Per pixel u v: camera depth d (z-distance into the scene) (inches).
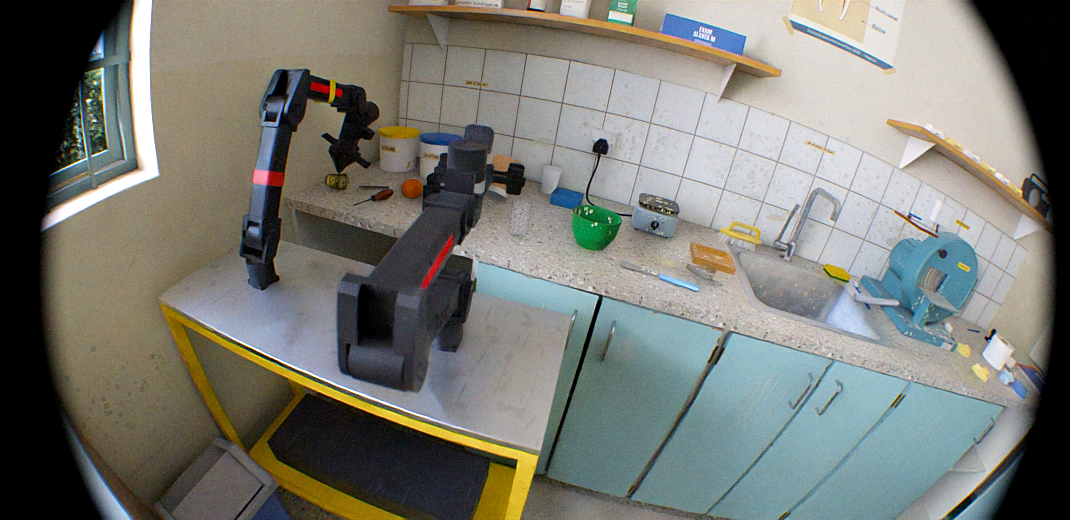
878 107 36.68
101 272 17.41
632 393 37.39
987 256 37.73
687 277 36.19
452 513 33.58
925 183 37.97
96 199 16.08
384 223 35.24
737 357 32.50
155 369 24.05
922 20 28.36
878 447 33.14
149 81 17.31
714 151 45.92
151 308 23.18
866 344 30.88
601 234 35.62
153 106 18.60
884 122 37.25
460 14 40.28
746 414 35.28
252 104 29.01
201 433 30.26
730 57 33.87
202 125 24.25
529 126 50.55
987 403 26.19
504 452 20.87
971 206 36.50
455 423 20.62
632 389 37.15
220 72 23.88
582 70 45.34
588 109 47.60
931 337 32.92
